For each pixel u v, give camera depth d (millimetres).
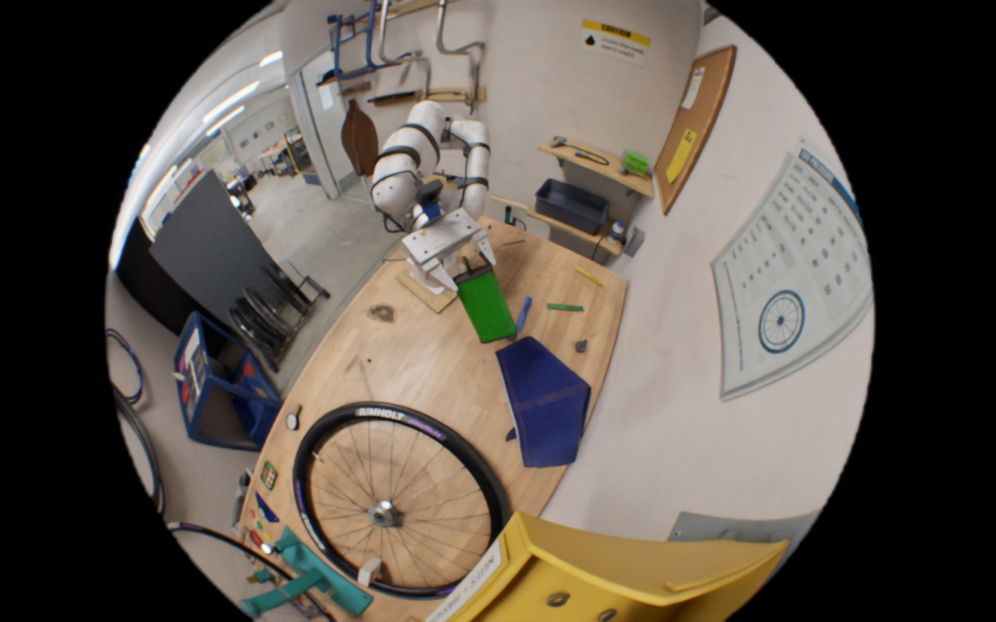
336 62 492
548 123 864
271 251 2023
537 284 699
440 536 362
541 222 1464
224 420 729
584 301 677
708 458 127
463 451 445
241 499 268
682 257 372
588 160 756
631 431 317
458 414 518
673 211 470
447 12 355
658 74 350
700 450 145
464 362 579
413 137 288
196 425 358
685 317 303
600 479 310
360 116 1113
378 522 329
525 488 434
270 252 2015
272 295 1496
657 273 497
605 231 1089
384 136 1316
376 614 166
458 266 674
